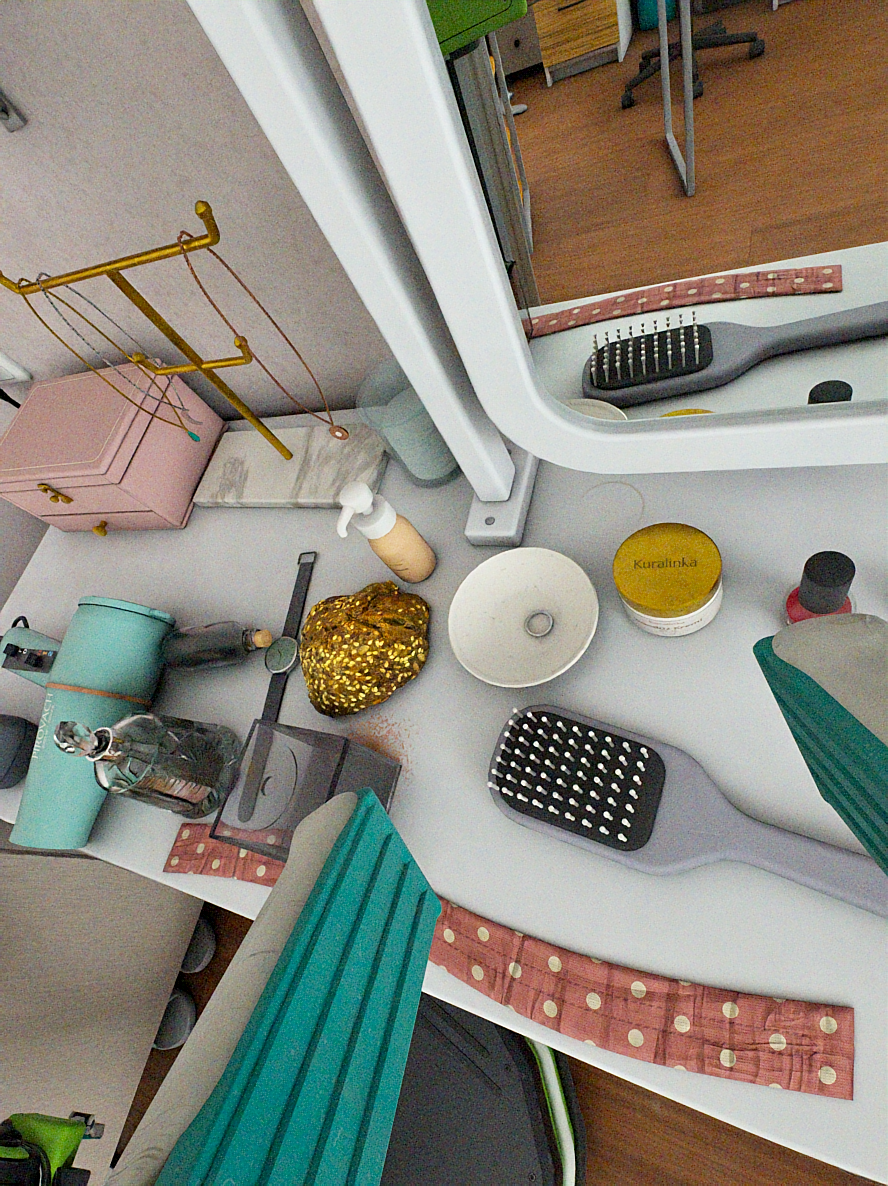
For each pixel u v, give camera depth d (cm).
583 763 36.2
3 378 77.9
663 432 33.6
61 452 61.6
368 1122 6.6
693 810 33.2
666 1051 30.5
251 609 56.3
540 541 46.7
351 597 48.2
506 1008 34.1
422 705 44.5
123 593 65.2
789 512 40.0
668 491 44.2
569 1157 75.8
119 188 48.6
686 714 37.0
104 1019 99.6
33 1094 90.1
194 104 41.0
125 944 102.1
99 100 42.4
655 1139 86.5
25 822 47.8
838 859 29.9
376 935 8.1
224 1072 5.6
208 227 38.0
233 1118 5.3
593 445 35.6
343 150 26.3
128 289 45.3
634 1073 30.7
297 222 47.1
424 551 47.5
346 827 8.6
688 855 32.4
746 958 30.9
